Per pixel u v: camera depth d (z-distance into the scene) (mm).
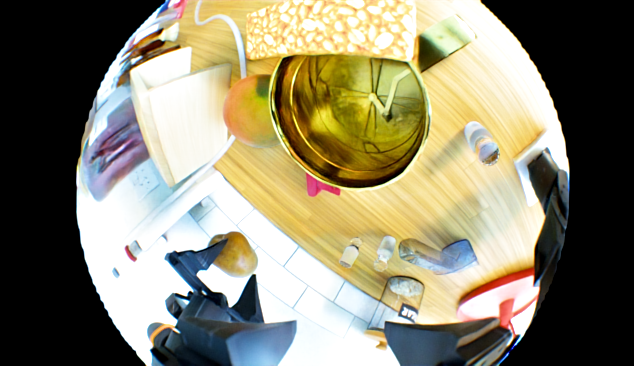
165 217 268
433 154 193
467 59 104
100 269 116
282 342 77
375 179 143
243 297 224
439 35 59
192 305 134
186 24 219
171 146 260
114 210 235
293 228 435
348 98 205
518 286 172
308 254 427
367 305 401
